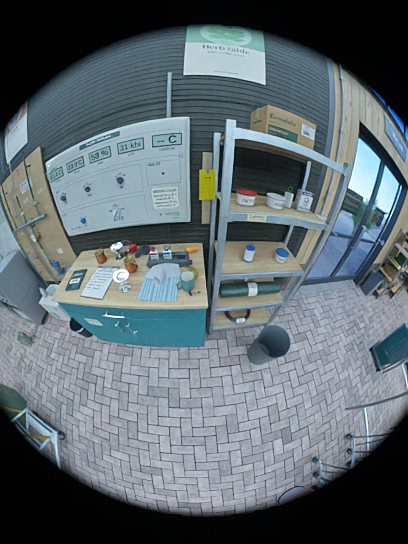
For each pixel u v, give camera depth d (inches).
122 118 18.32
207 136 25.22
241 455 21.47
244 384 44.24
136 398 37.61
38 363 32.40
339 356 45.61
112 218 32.94
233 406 37.82
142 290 32.14
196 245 45.90
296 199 28.68
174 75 11.72
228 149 16.52
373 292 73.87
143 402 36.90
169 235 40.70
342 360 43.55
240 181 33.96
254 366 49.57
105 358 47.43
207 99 17.95
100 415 27.89
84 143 17.27
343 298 72.48
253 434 28.12
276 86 12.90
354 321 58.37
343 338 52.27
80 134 17.35
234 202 28.60
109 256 41.52
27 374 23.69
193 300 30.98
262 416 33.46
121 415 30.74
